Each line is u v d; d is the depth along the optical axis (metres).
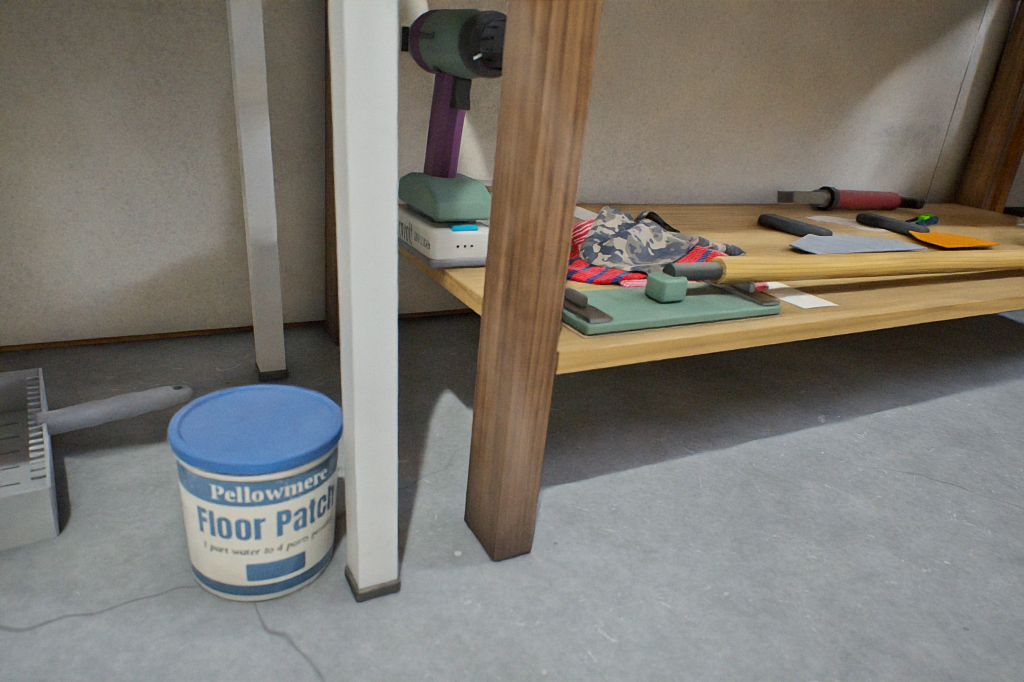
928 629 0.560
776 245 0.994
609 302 0.622
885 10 1.359
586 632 0.521
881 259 0.773
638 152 1.200
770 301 0.662
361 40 0.384
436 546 0.597
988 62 1.573
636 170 1.212
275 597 0.521
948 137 1.603
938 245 1.075
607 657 0.501
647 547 0.624
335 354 0.954
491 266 0.535
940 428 0.921
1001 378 1.122
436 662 0.482
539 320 0.512
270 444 0.493
